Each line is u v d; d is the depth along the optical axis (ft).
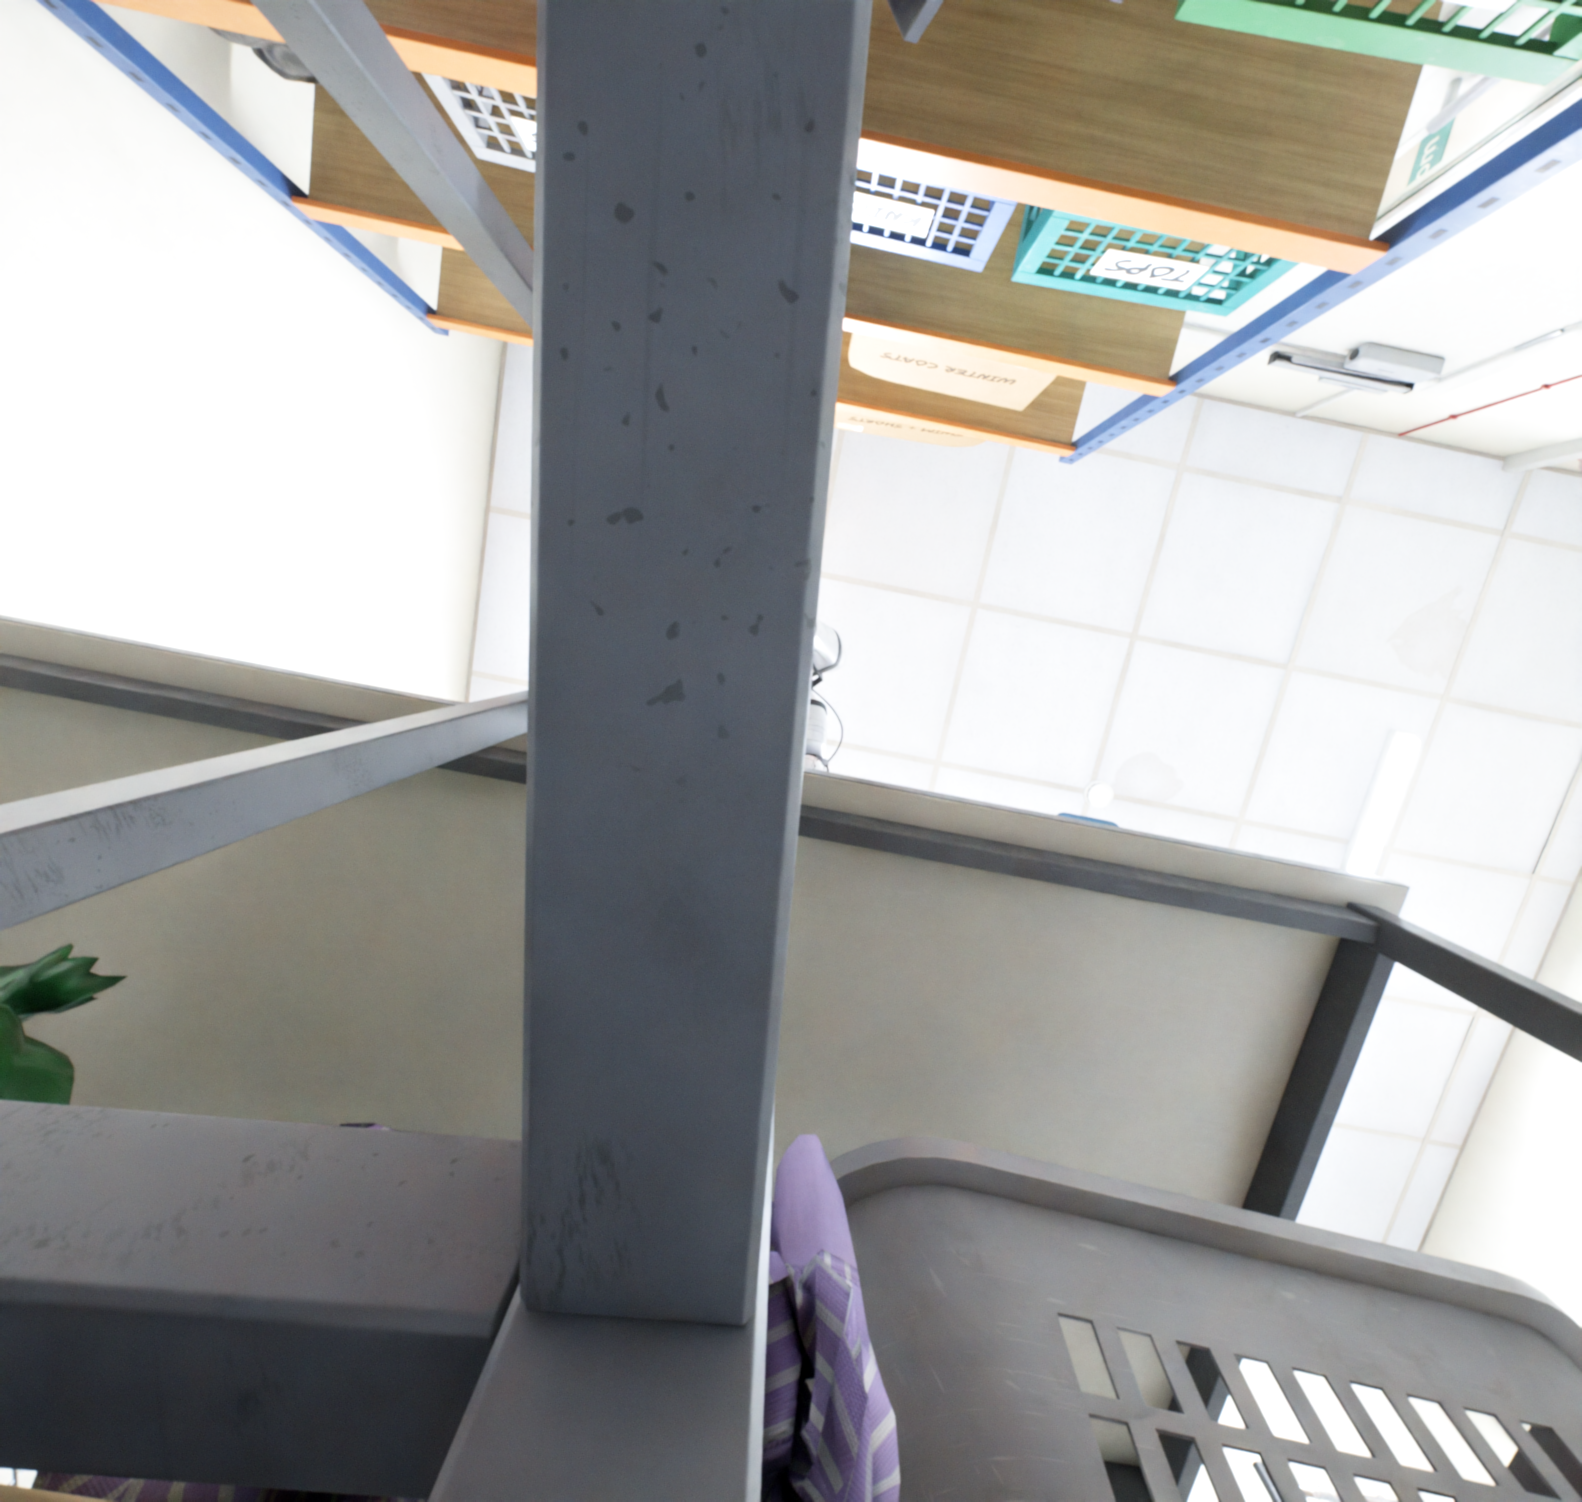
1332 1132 8.680
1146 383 4.014
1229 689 7.661
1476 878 8.050
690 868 0.226
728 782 0.220
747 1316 0.260
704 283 0.194
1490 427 6.657
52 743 2.423
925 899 2.510
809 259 0.192
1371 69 2.575
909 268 4.006
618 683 0.215
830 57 0.184
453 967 2.571
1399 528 7.340
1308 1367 1.139
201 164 3.581
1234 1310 1.202
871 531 7.373
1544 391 5.857
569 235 0.192
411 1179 0.323
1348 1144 8.710
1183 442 7.191
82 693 2.224
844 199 0.191
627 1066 0.239
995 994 2.577
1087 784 7.856
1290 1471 0.984
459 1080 2.658
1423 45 1.876
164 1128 0.341
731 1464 0.219
